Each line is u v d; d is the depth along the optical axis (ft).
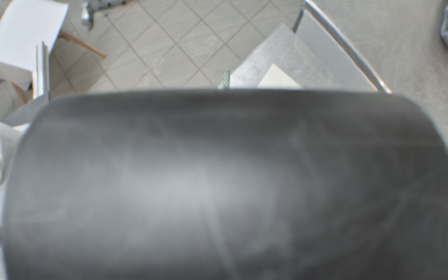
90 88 4.470
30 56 3.055
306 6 1.253
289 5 4.859
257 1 4.853
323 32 1.282
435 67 1.182
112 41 4.647
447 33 1.129
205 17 4.758
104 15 4.760
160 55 4.598
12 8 3.067
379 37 1.195
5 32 3.072
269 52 1.154
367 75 1.205
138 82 4.498
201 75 4.538
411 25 1.226
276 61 1.147
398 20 1.226
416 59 1.183
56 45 4.640
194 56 4.603
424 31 1.225
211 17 4.760
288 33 1.175
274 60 1.147
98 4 4.531
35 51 1.073
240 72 1.133
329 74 1.143
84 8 4.322
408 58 1.181
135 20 4.735
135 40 4.653
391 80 1.151
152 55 4.597
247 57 1.149
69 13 4.783
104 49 4.616
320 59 1.453
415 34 1.215
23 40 3.105
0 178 0.698
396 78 1.154
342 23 1.199
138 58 4.583
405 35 1.209
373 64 1.163
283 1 4.873
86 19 4.345
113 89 4.470
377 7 1.233
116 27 4.707
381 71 1.157
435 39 1.220
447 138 1.105
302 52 1.159
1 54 3.030
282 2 4.867
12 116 0.991
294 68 1.143
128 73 4.528
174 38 4.666
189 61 4.584
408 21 1.230
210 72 4.552
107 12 4.775
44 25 3.094
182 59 4.589
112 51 4.608
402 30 1.214
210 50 4.630
